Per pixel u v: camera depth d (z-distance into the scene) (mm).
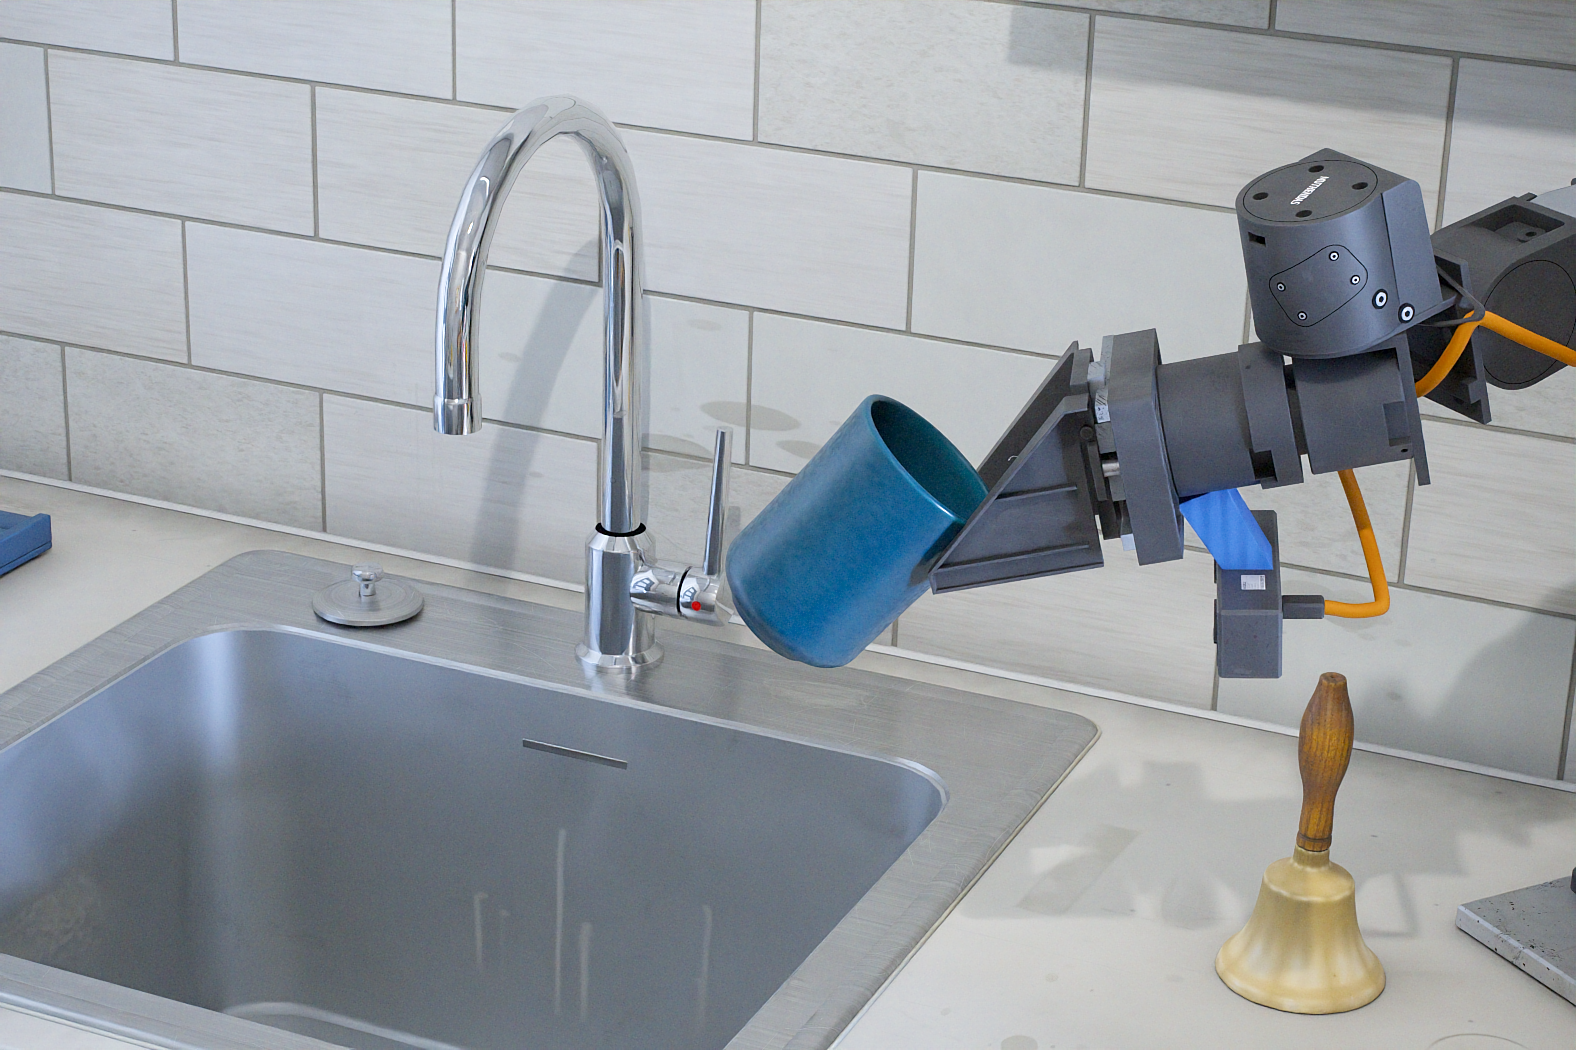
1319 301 1243
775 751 1782
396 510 2012
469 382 1619
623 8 1829
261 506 2056
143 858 1872
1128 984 1526
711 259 1858
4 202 2062
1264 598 1282
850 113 1791
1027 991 1517
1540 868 1653
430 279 1944
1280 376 1277
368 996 1949
